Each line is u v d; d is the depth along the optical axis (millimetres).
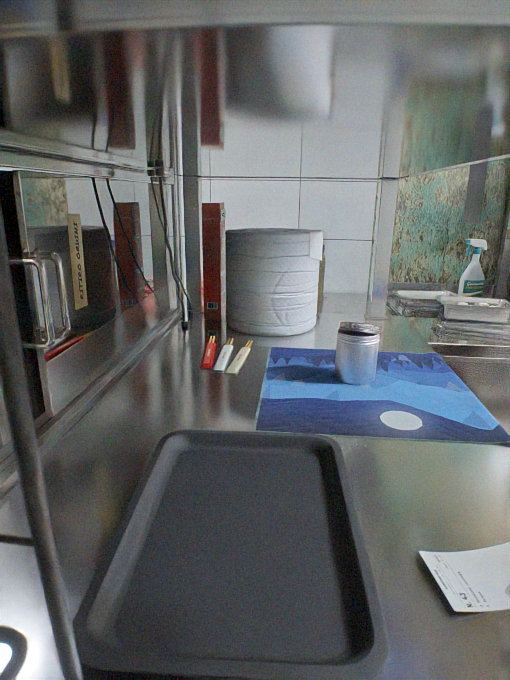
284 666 317
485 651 346
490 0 139
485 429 696
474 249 1797
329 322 1304
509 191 1797
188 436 641
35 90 249
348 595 396
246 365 962
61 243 689
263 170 974
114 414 737
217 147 541
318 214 1928
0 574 415
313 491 545
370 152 568
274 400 795
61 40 163
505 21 141
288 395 816
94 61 197
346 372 862
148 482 531
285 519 496
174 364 962
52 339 608
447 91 242
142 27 153
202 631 362
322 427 701
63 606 196
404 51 178
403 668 334
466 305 1523
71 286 727
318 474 579
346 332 912
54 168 648
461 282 1835
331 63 198
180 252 1377
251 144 507
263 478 569
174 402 784
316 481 564
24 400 163
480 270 1815
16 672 177
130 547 443
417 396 815
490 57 181
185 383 865
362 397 809
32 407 667
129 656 322
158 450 598
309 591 402
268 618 375
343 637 358
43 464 594
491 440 665
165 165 847
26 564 428
